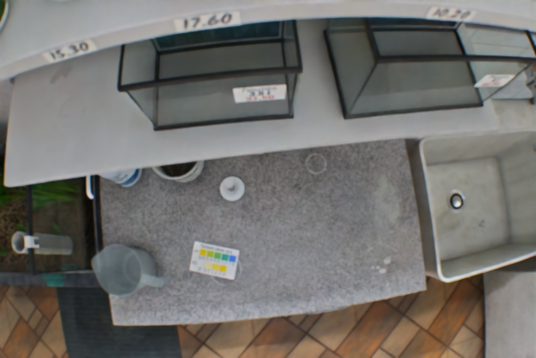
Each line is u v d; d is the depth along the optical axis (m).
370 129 0.519
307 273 0.897
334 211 0.927
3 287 1.682
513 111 0.988
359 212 0.926
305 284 0.891
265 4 0.198
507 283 1.404
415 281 0.891
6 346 1.606
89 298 1.685
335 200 0.932
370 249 0.908
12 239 0.663
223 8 0.198
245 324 1.681
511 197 1.195
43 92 0.531
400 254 0.905
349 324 1.680
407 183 0.941
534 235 1.055
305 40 0.546
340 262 0.902
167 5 0.198
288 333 1.673
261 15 0.208
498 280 1.486
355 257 0.904
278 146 0.513
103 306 1.680
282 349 1.656
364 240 0.913
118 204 0.927
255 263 0.901
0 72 0.200
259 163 0.949
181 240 0.911
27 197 0.680
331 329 1.676
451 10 0.206
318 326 1.679
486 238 1.216
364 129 0.518
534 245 1.010
